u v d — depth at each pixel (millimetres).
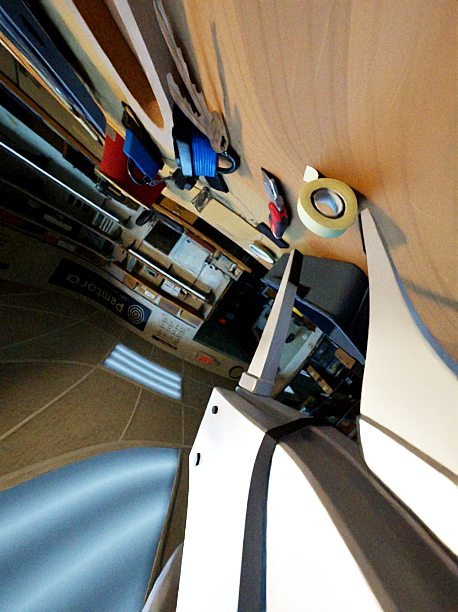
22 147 1574
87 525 908
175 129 128
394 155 85
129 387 1505
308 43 81
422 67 73
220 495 53
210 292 2549
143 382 1727
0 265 1768
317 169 110
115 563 900
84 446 1028
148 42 116
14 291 1709
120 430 1141
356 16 74
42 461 967
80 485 949
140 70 159
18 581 836
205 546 53
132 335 2342
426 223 102
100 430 1094
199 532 57
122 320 2325
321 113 87
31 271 1813
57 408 1102
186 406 1885
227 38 99
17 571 842
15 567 844
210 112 129
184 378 2400
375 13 72
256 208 283
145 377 1827
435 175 87
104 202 1727
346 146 90
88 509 925
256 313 6110
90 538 899
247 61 96
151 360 2201
